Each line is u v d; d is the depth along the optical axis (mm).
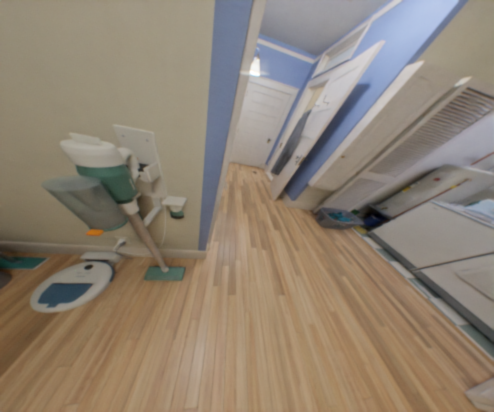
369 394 705
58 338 646
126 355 646
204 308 864
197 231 804
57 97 305
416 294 1313
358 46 1469
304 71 2458
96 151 241
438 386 787
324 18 1576
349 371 761
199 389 610
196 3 221
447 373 847
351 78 1225
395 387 747
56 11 221
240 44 256
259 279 1105
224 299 931
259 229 1635
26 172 451
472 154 1626
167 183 511
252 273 1136
